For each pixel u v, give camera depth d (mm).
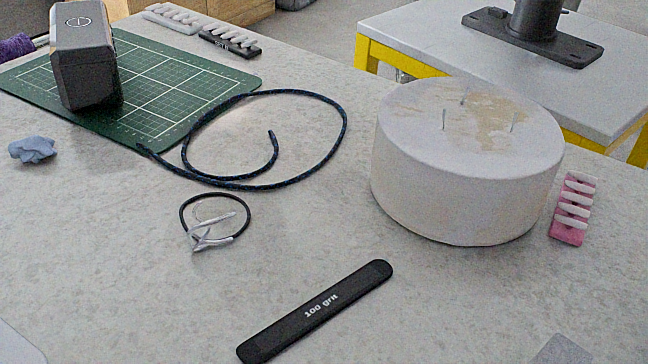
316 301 374
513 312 382
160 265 398
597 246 438
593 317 382
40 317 358
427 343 358
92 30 528
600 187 498
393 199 436
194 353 343
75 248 406
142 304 370
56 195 450
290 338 350
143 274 390
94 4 577
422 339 360
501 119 449
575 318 380
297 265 405
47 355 336
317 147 523
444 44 745
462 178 388
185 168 487
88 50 500
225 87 595
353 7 2816
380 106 452
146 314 364
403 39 751
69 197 449
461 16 826
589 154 538
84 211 437
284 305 376
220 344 349
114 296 374
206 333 355
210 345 348
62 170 476
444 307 382
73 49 497
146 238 418
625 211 473
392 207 441
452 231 419
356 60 824
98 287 379
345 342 355
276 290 385
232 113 562
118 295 375
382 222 446
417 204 419
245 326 361
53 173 472
